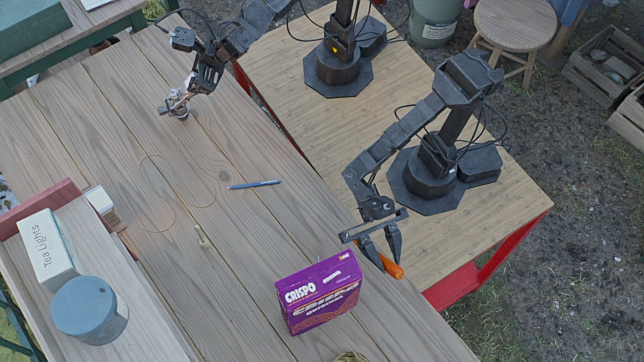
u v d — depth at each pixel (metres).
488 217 1.431
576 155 2.427
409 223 1.421
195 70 1.377
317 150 1.519
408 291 1.257
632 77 2.616
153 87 1.513
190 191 1.368
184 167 1.399
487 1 2.218
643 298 2.136
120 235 1.312
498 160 1.448
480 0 2.225
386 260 1.158
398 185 1.461
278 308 1.236
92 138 1.435
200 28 2.741
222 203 1.353
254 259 1.288
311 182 1.383
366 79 1.622
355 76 1.616
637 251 2.224
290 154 1.420
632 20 2.793
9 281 0.854
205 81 1.267
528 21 2.171
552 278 2.168
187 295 1.247
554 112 2.531
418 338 1.209
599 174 2.384
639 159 2.421
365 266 1.283
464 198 1.456
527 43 2.119
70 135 1.439
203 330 1.212
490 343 2.043
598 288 2.151
